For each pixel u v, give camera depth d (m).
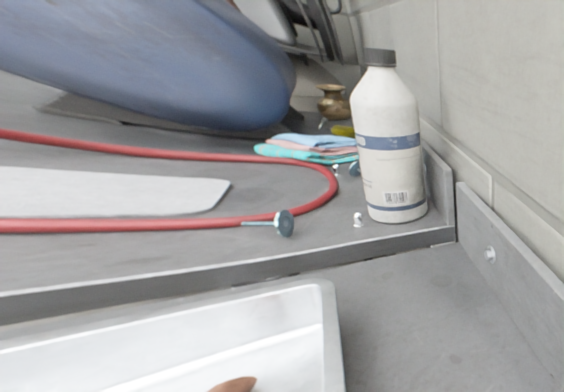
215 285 0.366
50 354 0.235
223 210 0.457
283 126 0.746
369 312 0.320
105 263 0.359
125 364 0.247
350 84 1.611
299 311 0.276
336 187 0.544
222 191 0.497
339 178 0.602
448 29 0.403
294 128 0.866
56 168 0.510
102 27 0.581
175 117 0.652
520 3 0.254
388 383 0.256
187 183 0.506
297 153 0.606
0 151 0.531
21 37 0.579
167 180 0.507
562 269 0.276
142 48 0.592
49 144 0.544
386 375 0.262
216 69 0.615
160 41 0.594
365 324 0.306
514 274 0.305
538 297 0.270
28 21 0.575
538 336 0.284
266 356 0.261
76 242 0.384
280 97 0.686
